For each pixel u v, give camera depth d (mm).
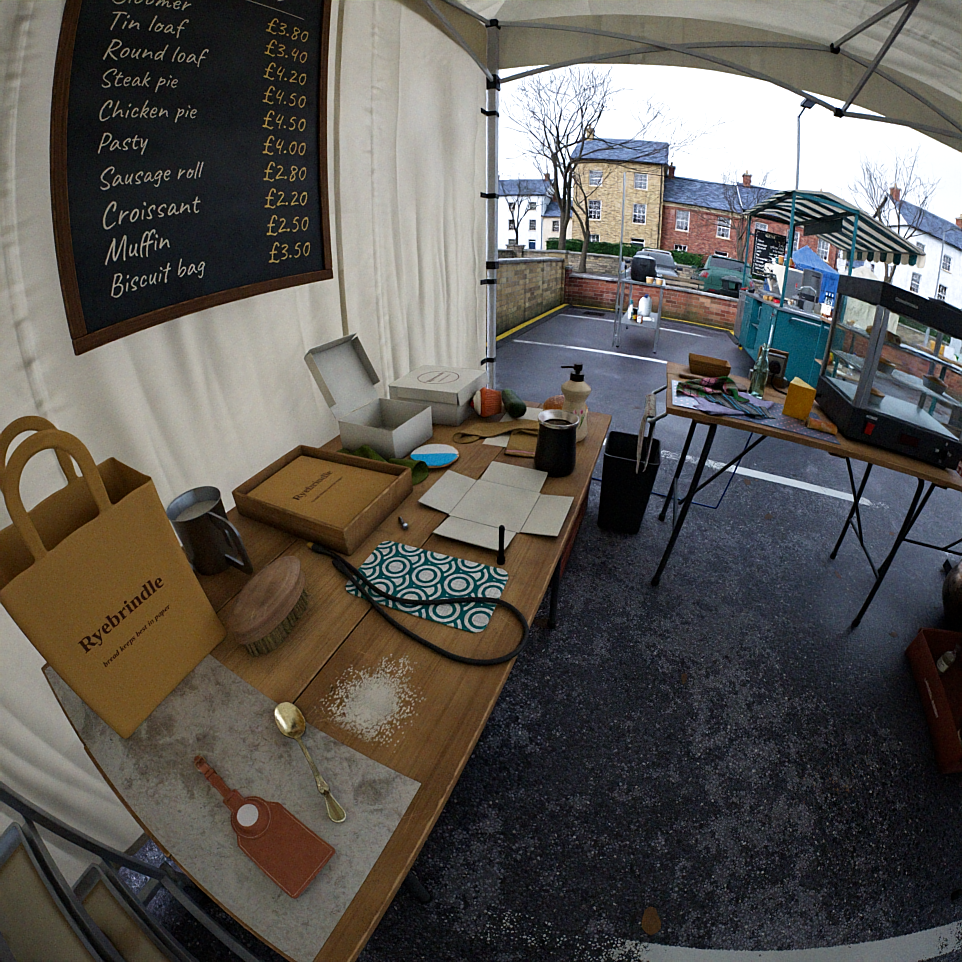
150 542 348
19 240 271
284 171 638
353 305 1044
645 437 1828
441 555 618
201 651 424
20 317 319
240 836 253
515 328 5552
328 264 841
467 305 1710
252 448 855
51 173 247
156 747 312
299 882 224
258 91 490
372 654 465
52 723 394
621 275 4488
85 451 264
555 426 758
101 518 289
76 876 333
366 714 395
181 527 503
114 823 470
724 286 7454
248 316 756
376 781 330
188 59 333
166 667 372
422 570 590
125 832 491
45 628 228
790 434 1036
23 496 380
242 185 566
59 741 398
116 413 523
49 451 418
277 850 248
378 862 261
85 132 261
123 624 317
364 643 478
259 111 517
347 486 715
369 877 247
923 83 508
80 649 265
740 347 5630
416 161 1081
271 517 653
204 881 206
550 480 804
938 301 736
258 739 351
